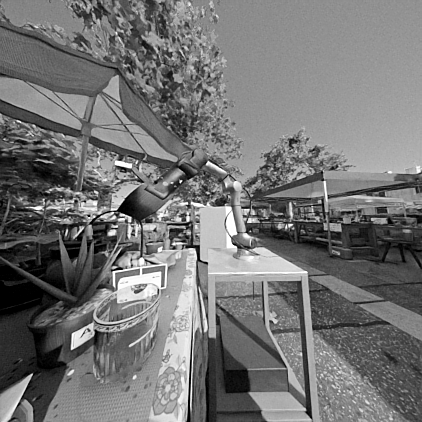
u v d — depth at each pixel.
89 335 0.167
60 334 0.148
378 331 0.746
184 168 0.341
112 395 0.126
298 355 0.620
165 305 0.253
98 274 0.194
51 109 0.958
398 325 0.788
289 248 2.643
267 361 0.445
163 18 2.804
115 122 1.071
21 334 0.192
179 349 0.170
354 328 0.766
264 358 0.454
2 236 0.217
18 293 0.241
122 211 0.271
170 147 0.603
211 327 0.388
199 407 0.299
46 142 2.043
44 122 1.077
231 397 0.405
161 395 0.127
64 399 0.123
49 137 2.198
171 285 0.325
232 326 0.586
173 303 0.258
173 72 2.433
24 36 0.244
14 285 0.238
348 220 2.188
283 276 0.407
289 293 1.113
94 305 0.178
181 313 0.233
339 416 0.431
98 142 1.394
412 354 0.622
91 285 0.177
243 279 0.405
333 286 1.224
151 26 1.978
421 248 2.595
